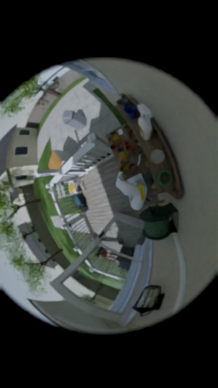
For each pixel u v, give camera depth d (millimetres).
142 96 140
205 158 64
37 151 4557
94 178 2124
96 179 2101
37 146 4481
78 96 1412
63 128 2297
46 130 3184
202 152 67
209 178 70
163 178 377
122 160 831
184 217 312
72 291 314
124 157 807
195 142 79
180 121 84
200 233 117
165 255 472
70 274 509
